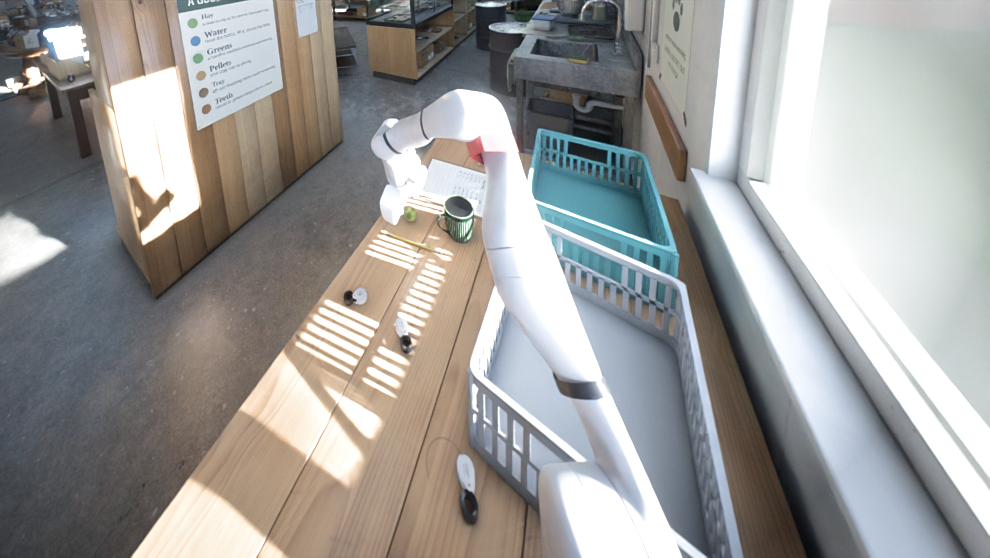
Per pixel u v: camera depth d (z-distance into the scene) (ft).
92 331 4.741
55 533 3.035
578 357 1.137
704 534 1.445
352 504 1.609
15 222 7.030
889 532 1.098
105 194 7.695
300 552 1.490
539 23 8.738
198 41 5.543
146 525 3.038
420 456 1.744
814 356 1.555
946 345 3.831
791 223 2.089
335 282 2.715
